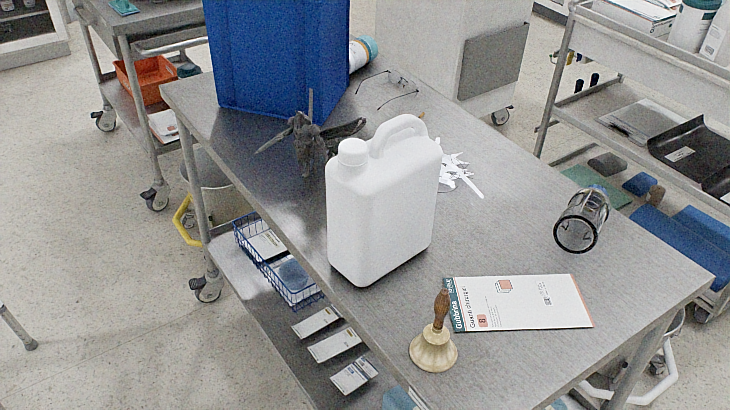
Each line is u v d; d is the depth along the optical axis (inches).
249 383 78.21
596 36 82.09
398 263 44.95
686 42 73.83
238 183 54.21
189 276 92.22
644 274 45.98
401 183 39.54
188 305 87.88
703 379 80.19
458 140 59.30
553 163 104.32
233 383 78.16
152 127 102.59
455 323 41.80
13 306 87.03
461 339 40.95
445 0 102.70
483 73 109.98
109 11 84.81
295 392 77.35
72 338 82.99
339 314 71.11
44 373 78.68
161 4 87.09
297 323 71.10
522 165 56.36
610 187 99.41
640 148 86.70
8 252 95.26
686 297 44.35
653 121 92.06
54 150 116.41
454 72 107.54
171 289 90.15
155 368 79.62
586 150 108.71
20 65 141.59
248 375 79.12
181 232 93.34
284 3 53.25
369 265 42.29
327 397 63.73
